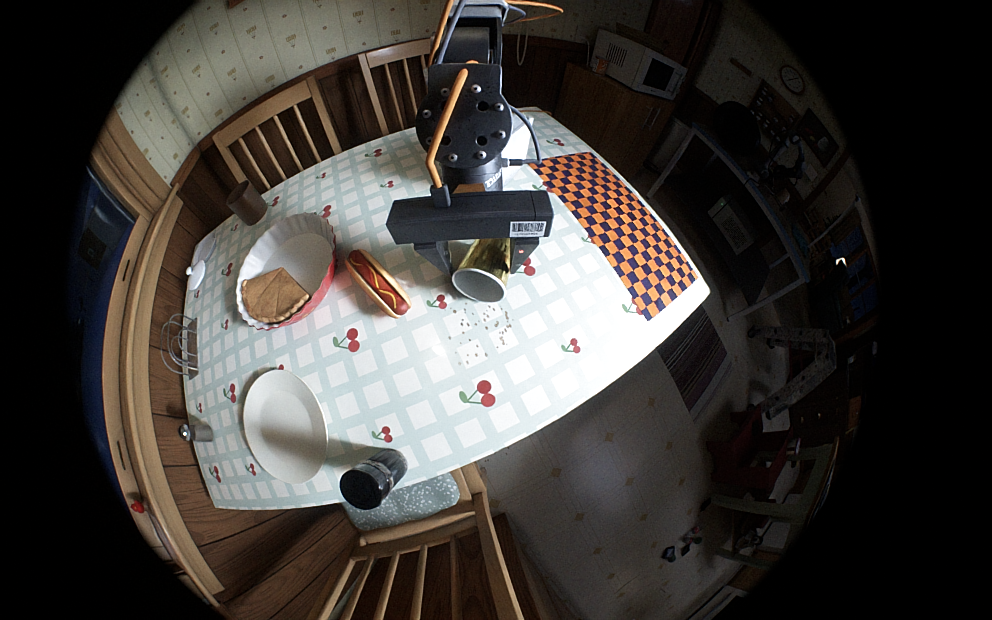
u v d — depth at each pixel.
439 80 0.106
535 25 0.641
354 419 0.293
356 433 0.285
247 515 0.271
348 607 0.133
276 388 0.295
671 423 0.906
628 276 0.384
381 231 0.415
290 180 0.493
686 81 1.039
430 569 0.480
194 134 0.380
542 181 0.471
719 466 0.680
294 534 0.368
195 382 0.281
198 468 0.222
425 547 0.336
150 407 0.157
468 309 0.359
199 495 0.170
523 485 0.839
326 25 0.380
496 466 0.878
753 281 0.999
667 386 0.988
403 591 0.355
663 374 1.014
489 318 0.354
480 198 0.172
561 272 0.385
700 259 1.314
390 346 0.336
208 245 0.415
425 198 0.178
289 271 0.375
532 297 0.368
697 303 0.366
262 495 0.219
